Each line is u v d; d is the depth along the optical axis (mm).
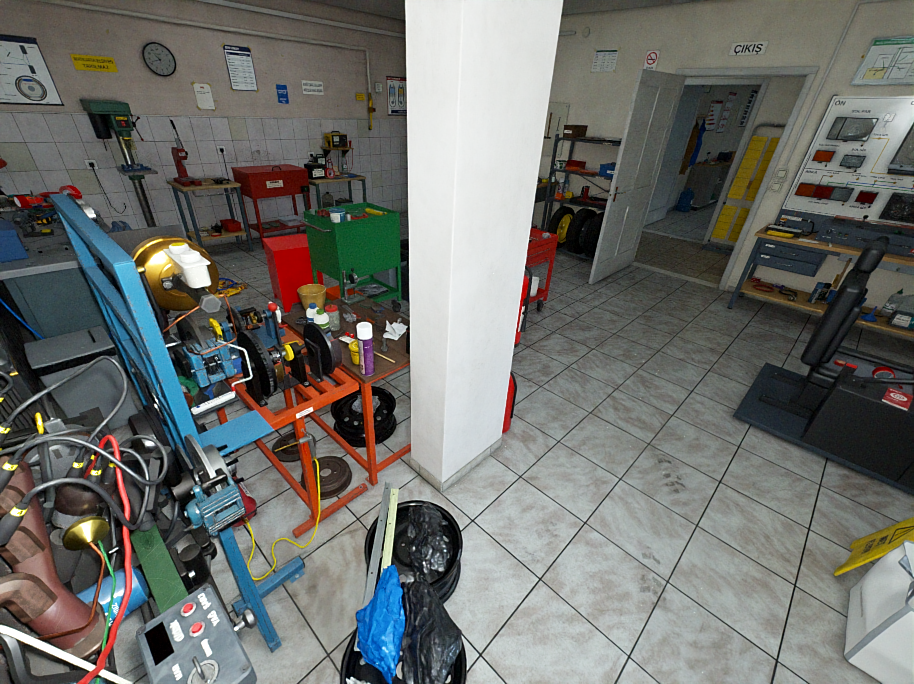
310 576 1788
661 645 1631
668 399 2989
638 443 2584
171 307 1180
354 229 3225
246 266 4794
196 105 4683
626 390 3058
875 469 2408
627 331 3861
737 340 3809
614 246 4888
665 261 5672
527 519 2077
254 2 4713
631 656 1593
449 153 1373
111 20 4003
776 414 2833
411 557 1648
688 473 2394
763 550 2004
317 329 1723
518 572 1844
